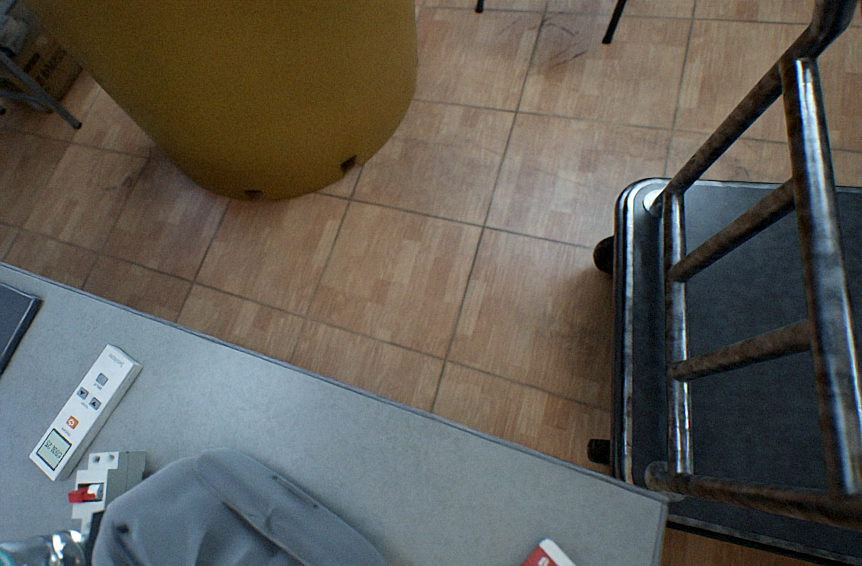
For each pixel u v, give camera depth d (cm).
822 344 46.8
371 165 147.8
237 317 141.0
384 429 49.0
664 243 85.7
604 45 141.6
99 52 99.5
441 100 149.6
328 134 127.7
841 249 48.7
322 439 50.2
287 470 50.0
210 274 148.8
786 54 57.7
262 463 50.9
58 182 181.2
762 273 84.7
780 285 83.3
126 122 183.3
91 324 63.2
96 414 55.9
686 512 75.6
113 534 36.6
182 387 56.5
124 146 178.9
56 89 194.3
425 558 44.0
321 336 132.2
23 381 62.7
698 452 77.9
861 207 84.4
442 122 146.6
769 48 128.4
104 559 36.6
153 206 164.7
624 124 131.3
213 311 143.8
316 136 126.3
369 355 126.8
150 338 60.0
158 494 40.7
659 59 135.5
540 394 112.9
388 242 137.0
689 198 92.4
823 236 49.5
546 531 42.4
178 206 161.8
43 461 55.4
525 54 147.6
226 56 96.3
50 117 196.1
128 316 62.1
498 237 129.1
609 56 139.9
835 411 44.5
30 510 55.9
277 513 38.4
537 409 112.0
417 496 46.0
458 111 146.6
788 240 85.5
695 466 77.4
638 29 140.6
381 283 133.1
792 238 85.4
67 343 63.1
